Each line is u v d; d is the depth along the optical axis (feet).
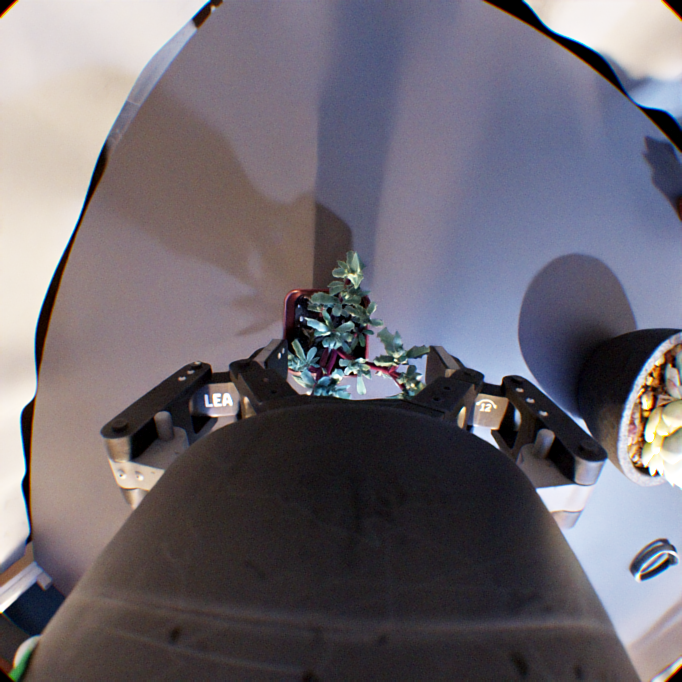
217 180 0.805
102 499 1.054
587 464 0.206
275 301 0.835
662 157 0.611
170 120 0.792
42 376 1.006
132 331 0.906
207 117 0.779
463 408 0.318
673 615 0.825
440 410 0.251
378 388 0.835
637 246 0.679
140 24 0.608
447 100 0.697
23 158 0.564
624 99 0.600
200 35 0.733
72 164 0.750
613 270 0.704
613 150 0.644
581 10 0.456
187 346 0.886
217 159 0.796
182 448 0.265
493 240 0.743
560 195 0.697
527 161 0.696
